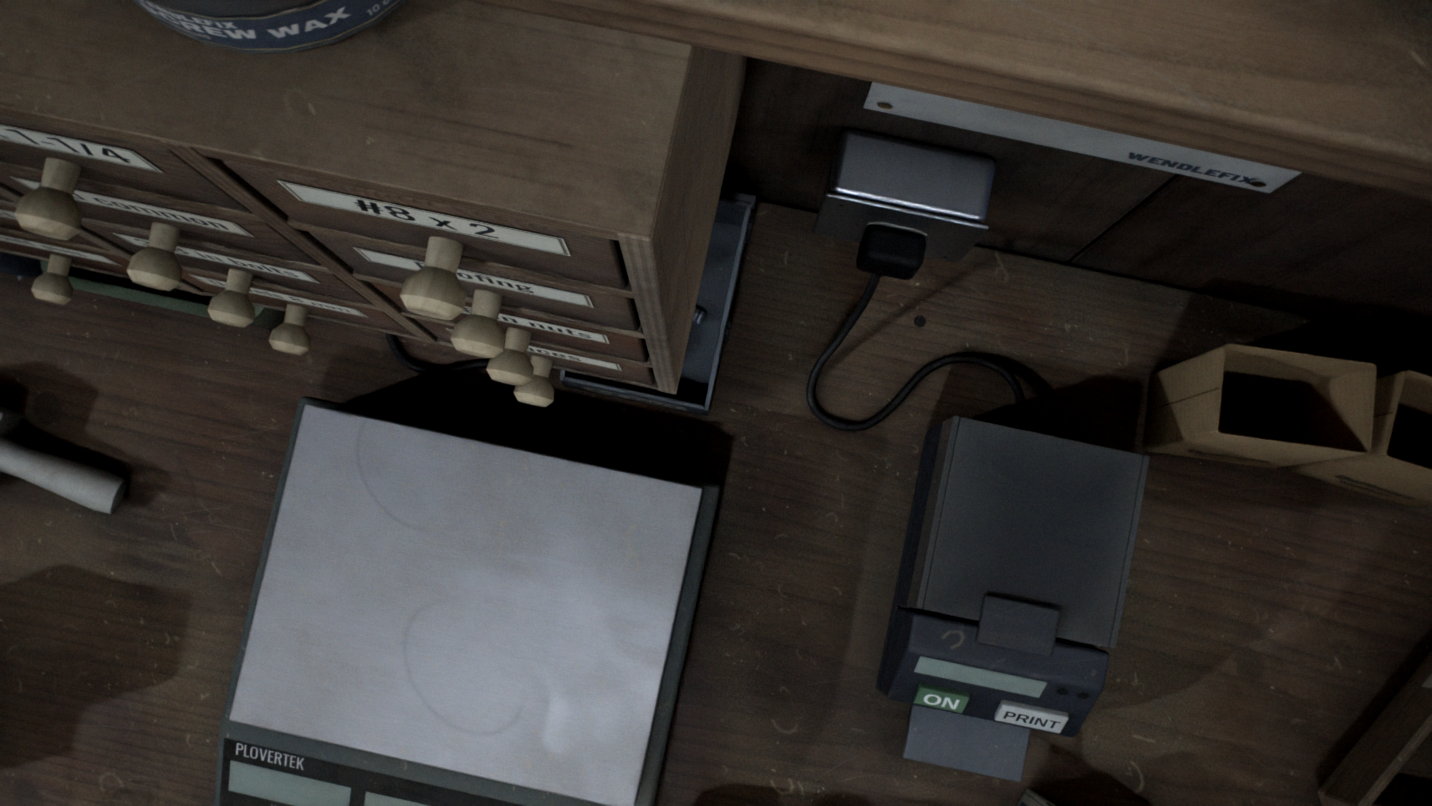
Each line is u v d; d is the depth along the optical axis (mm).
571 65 350
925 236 770
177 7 316
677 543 813
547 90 349
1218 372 783
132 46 351
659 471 838
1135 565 898
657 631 807
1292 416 885
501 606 809
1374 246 752
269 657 806
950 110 684
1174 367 863
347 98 349
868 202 735
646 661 805
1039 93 221
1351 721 885
